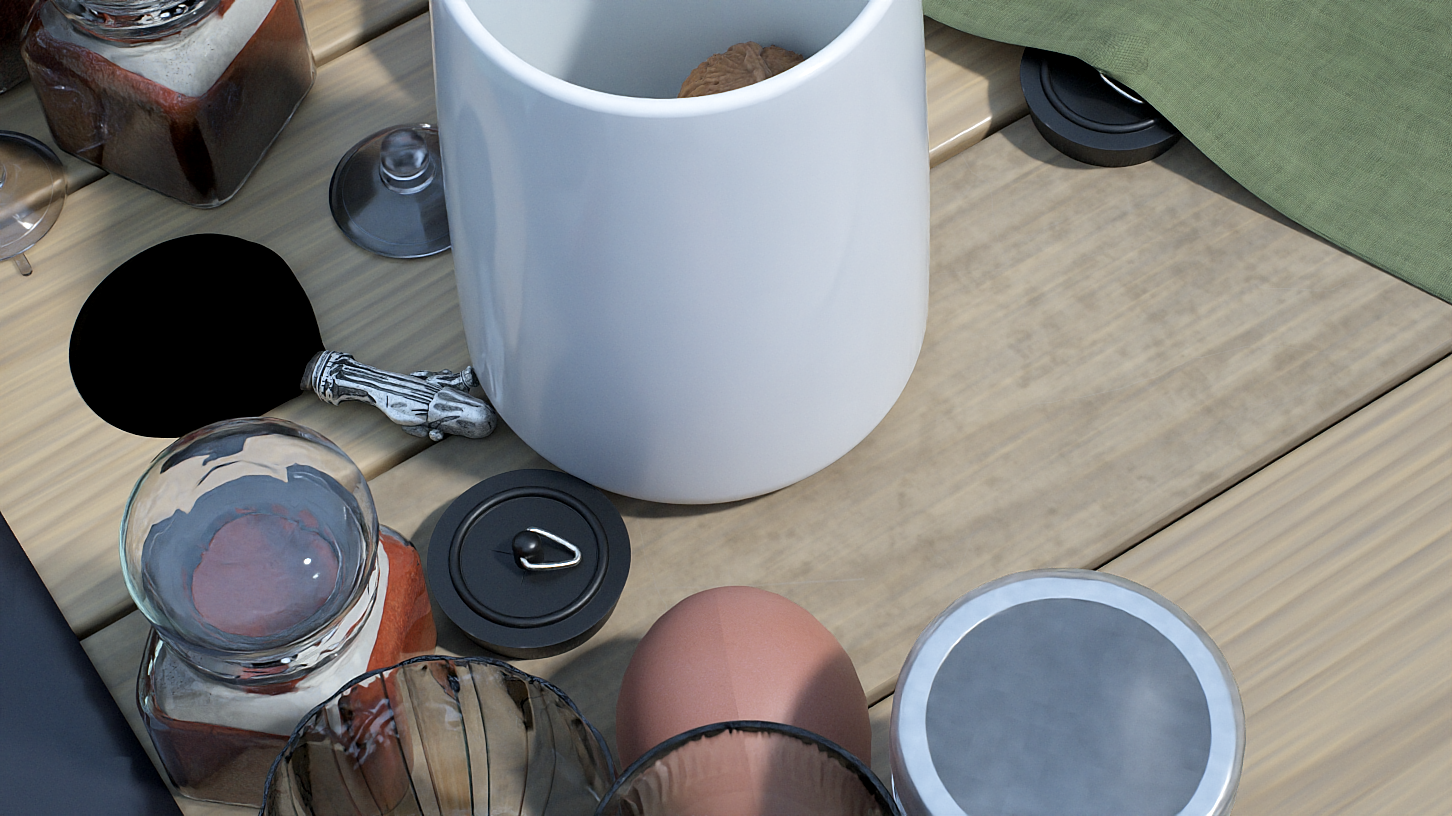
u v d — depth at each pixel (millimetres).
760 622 700
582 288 696
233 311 797
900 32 667
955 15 845
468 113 675
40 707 753
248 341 795
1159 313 806
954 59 852
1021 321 806
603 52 790
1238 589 763
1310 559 767
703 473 754
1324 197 820
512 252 702
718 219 670
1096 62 820
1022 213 824
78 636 770
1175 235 819
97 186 838
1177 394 793
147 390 792
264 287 804
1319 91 838
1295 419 788
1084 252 817
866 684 753
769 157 658
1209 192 826
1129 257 816
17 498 787
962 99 845
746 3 776
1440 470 779
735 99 641
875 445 788
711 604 707
